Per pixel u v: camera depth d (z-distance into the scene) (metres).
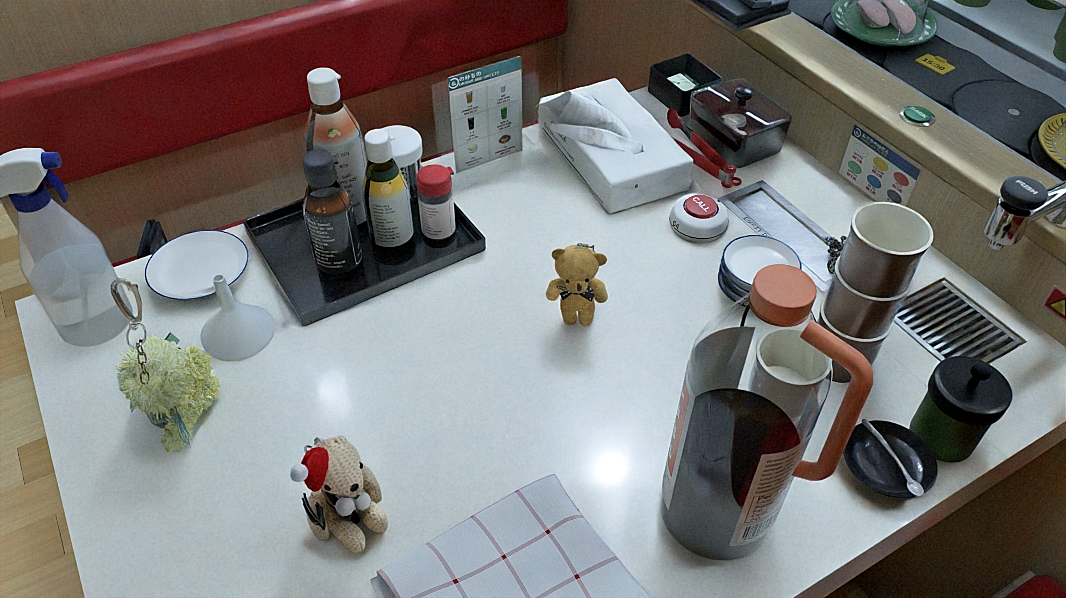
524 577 0.774
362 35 1.413
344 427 0.891
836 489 0.844
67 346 0.964
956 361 0.842
